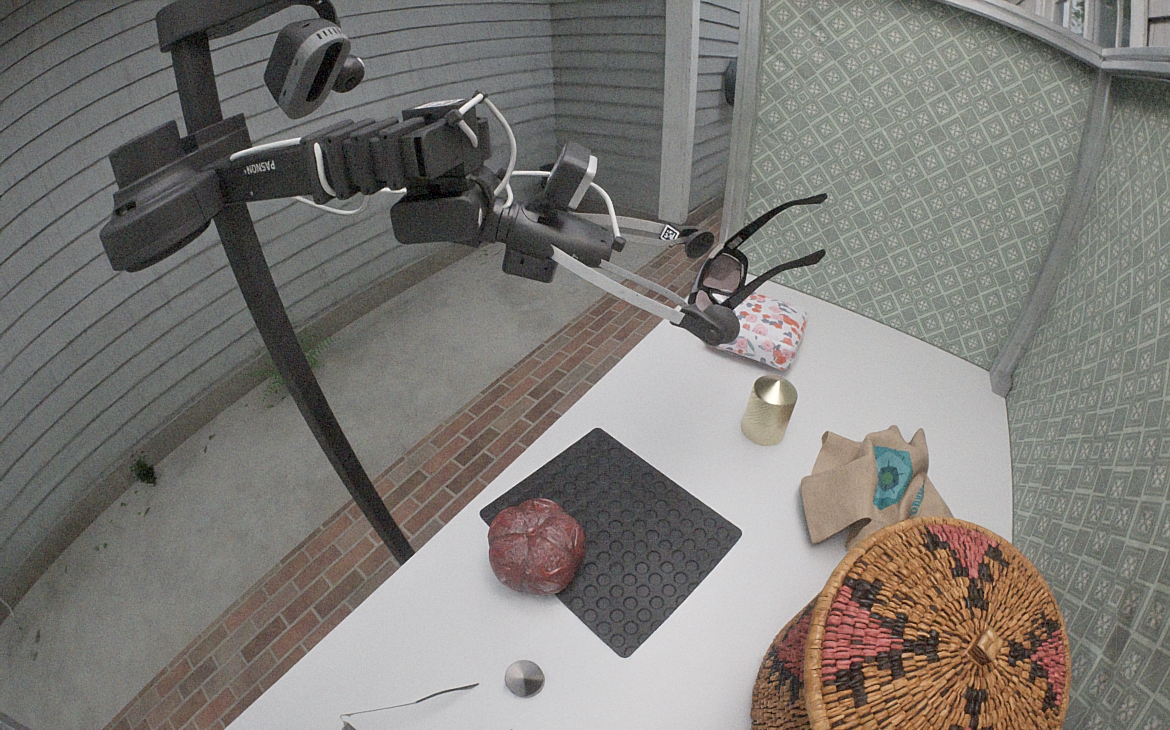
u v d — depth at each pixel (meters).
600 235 0.425
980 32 0.435
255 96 1.340
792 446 0.643
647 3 2.068
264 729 0.323
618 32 2.272
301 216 1.787
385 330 2.200
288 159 0.297
